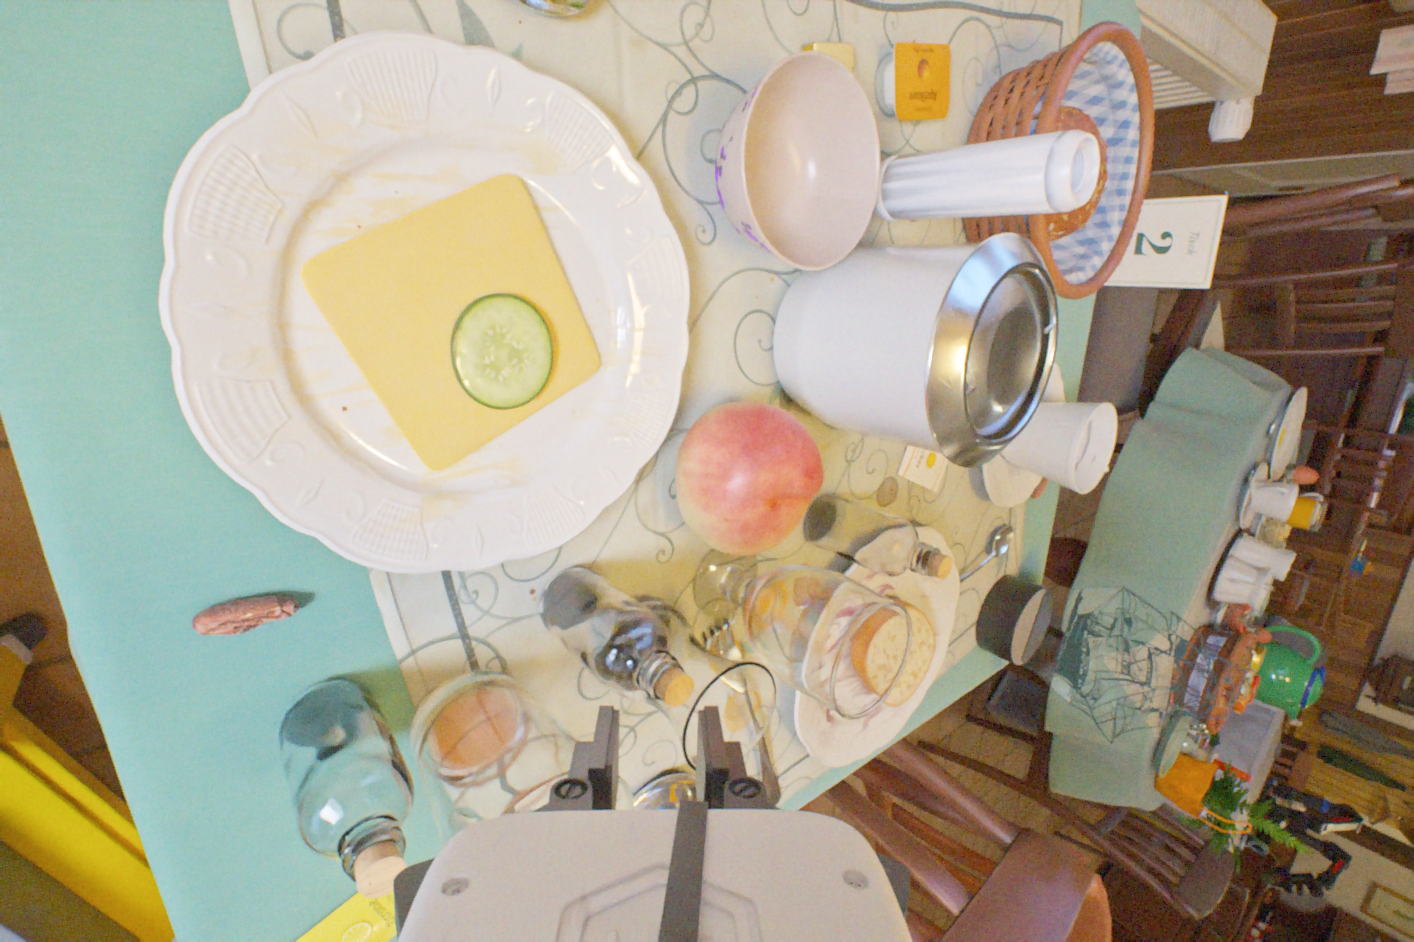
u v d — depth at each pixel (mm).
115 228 204
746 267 367
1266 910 4805
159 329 217
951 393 302
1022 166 315
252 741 267
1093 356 1364
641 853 138
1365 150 1899
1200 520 1250
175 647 242
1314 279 1630
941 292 301
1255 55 861
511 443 299
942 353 295
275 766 275
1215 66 794
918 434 331
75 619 223
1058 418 541
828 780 566
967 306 293
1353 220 1237
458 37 250
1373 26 975
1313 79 1248
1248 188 2844
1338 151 1929
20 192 189
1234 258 3301
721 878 131
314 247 233
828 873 135
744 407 335
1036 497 668
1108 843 1867
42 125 188
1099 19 536
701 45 315
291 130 211
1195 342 1768
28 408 202
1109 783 1509
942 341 294
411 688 304
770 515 324
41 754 646
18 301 194
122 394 215
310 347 240
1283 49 1091
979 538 628
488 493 293
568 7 266
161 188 208
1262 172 2533
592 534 347
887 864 166
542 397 300
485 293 271
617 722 215
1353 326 1731
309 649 272
